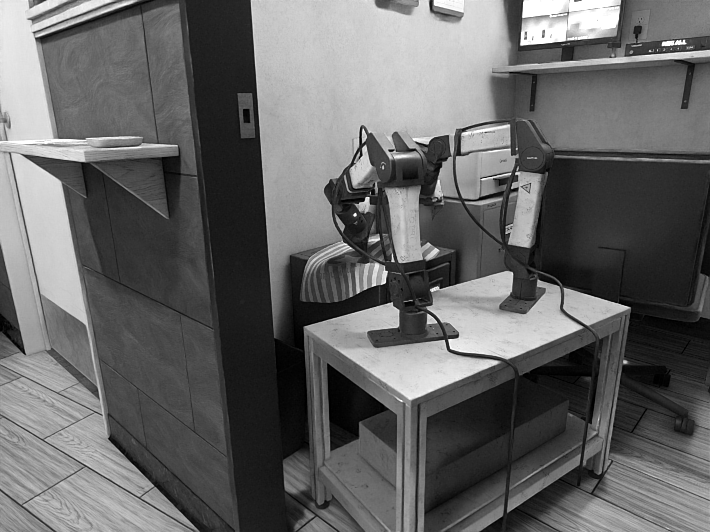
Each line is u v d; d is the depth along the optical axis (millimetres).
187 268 1020
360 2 1683
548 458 1275
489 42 2322
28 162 1875
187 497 1294
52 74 1287
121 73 1026
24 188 1988
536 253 2713
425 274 1093
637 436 1594
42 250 2011
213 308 971
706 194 1257
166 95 924
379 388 963
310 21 1545
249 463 1100
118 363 1438
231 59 888
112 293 1345
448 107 2176
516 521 1271
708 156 1252
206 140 881
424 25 1953
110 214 1232
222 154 909
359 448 1325
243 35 896
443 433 1218
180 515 1308
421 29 1944
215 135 892
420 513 972
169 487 1369
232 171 931
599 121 2354
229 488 1118
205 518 1243
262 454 1124
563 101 2444
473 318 1224
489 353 1045
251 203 976
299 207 1652
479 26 2236
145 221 1105
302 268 1612
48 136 1660
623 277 1436
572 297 1351
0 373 2057
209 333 1018
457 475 1139
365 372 992
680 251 1329
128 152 866
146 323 1231
